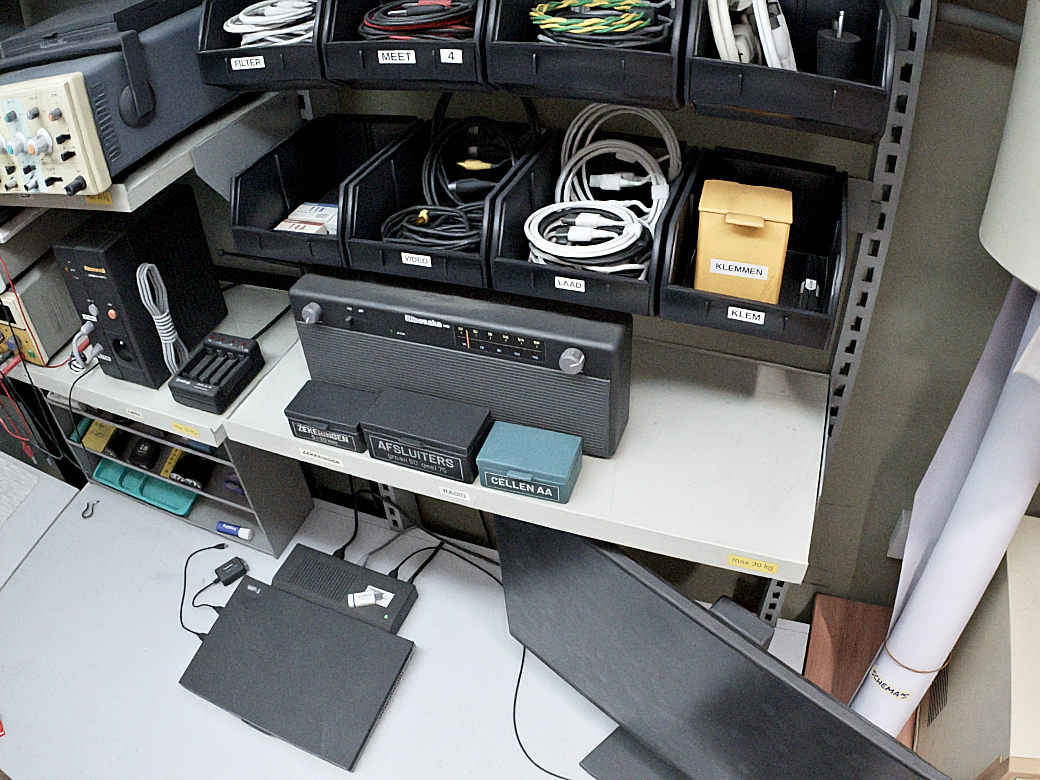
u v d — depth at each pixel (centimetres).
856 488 112.8
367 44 56.7
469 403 78.4
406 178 79.3
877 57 52.9
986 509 80.0
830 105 48.6
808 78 47.8
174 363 89.1
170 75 66.0
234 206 74.8
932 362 94.1
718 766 83.0
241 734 107.8
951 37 67.1
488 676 117.2
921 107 73.7
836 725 61.6
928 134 75.4
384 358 78.3
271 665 114.6
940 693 99.9
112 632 120.9
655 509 72.9
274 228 81.9
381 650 116.4
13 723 103.8
